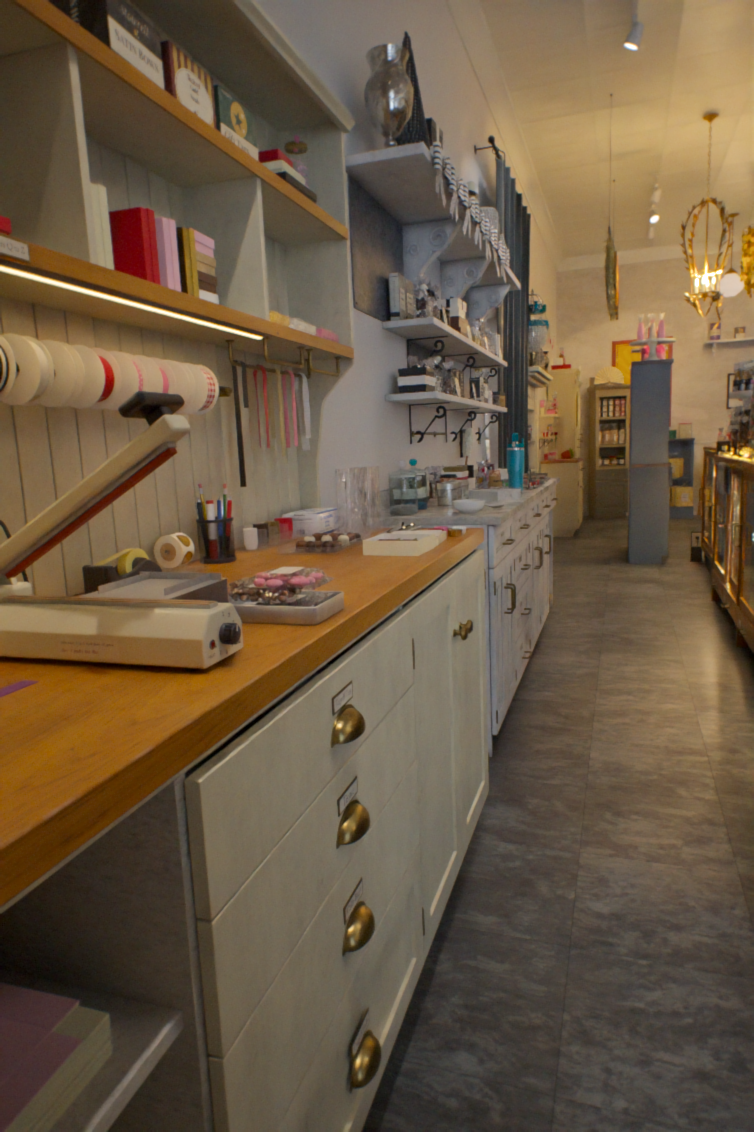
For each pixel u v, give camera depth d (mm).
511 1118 1271
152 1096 754
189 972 711
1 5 942
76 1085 629
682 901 1835
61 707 719
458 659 1763
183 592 907
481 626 2053
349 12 2602
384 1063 1235
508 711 3162
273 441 2037
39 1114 589
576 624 4583
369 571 1423
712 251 9764
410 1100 1314
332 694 994
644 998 1526
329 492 2469
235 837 747
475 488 4132
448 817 1713
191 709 697
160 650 817
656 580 5849
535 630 3860
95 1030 650
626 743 2783
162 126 1300
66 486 1282
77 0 1162
